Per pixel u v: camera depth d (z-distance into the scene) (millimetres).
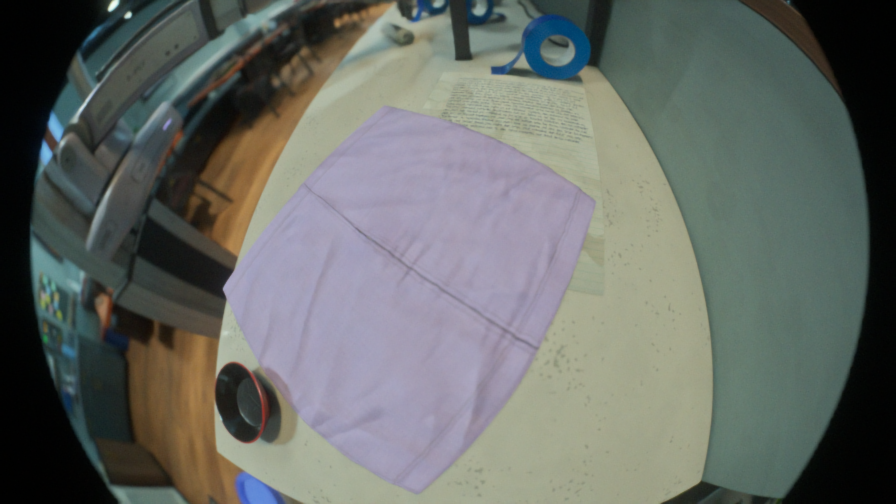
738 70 74
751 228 102
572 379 153
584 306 174
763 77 50
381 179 246
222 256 641
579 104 275
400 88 327
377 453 140
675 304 161
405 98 312
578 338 165
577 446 129
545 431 139
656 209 201
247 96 2051
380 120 292
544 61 284
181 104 1651
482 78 316
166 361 1034
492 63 338
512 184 225
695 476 82
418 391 160
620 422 131
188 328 488
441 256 202
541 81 304
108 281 206
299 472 132
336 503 120
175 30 117
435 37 417
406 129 276
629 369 147
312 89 2204
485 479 128
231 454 133
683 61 139
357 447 143
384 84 340
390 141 270
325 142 292
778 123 53
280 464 134
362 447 143
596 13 236
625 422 130
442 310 183
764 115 65
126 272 244
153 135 230
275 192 266
